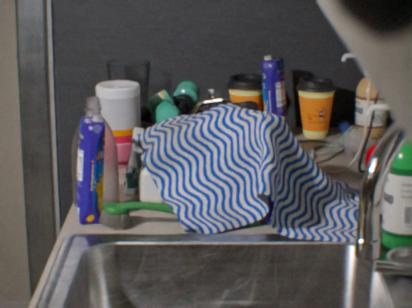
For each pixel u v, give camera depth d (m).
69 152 2.279
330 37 2.205
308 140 2.122
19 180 3.312
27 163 2.287
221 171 1.653
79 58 2.225
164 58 2.222
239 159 1.640
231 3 2.190
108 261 1.570
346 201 1.687
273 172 1.572
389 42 0.301
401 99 0.281
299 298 1.581
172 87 2.238
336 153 2.027
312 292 1.579
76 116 2.258
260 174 1.570
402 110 0.280
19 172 3.305
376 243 1.028
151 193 1.709
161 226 1.643
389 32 0.147
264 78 2.107
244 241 1.570
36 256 2.342
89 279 1.547
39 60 2.227
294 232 1.593
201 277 1.577
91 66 2.229
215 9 2.194
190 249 1.568
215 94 2.241
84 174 1.631
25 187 2.302
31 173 2.292
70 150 2.277
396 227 1.508
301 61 2.219
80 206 1.647
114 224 1.624
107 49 2.219
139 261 1.573
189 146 1.657
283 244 1.565
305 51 2.213
